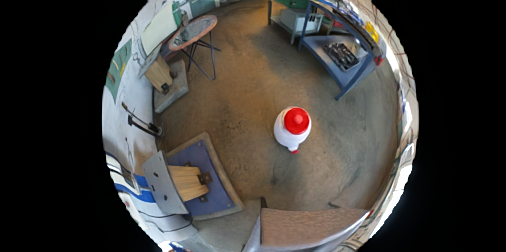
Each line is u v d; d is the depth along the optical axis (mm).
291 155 995
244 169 965
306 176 937
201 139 957
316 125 1067
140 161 543
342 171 926
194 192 590
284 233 296
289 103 1129
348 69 953
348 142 1009
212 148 955
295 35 1247
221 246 647
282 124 778
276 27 1507
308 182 920
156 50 675
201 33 682
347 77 991
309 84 1192
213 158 913
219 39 1432
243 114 1101
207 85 1198
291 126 733
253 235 451
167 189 366
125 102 412
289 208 852
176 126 1071
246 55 1309
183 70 1177
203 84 1204
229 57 1307
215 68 1263
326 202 840
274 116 1094
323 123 1071
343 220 294
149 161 398
